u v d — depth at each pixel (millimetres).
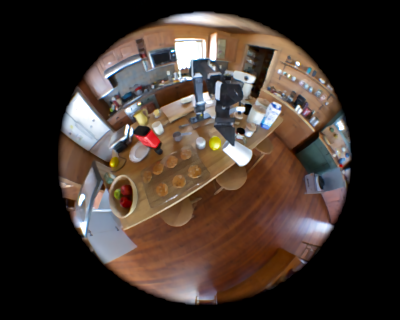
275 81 1201
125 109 1141
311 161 1101
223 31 705
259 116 533
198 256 775
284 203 1074
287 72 784
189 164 497
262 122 626
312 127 809
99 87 504
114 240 467
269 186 1257
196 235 955
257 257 670
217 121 268
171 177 443
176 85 1437
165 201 384
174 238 915
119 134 503
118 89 962
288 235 748
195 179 456
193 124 638
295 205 1008
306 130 970
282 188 1212
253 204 1143
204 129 624
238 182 721
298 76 635
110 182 340
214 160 507
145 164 498
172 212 608
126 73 816
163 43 580
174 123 669
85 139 673
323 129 689
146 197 401
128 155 534
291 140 1431
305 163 1280
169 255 752
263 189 1243
